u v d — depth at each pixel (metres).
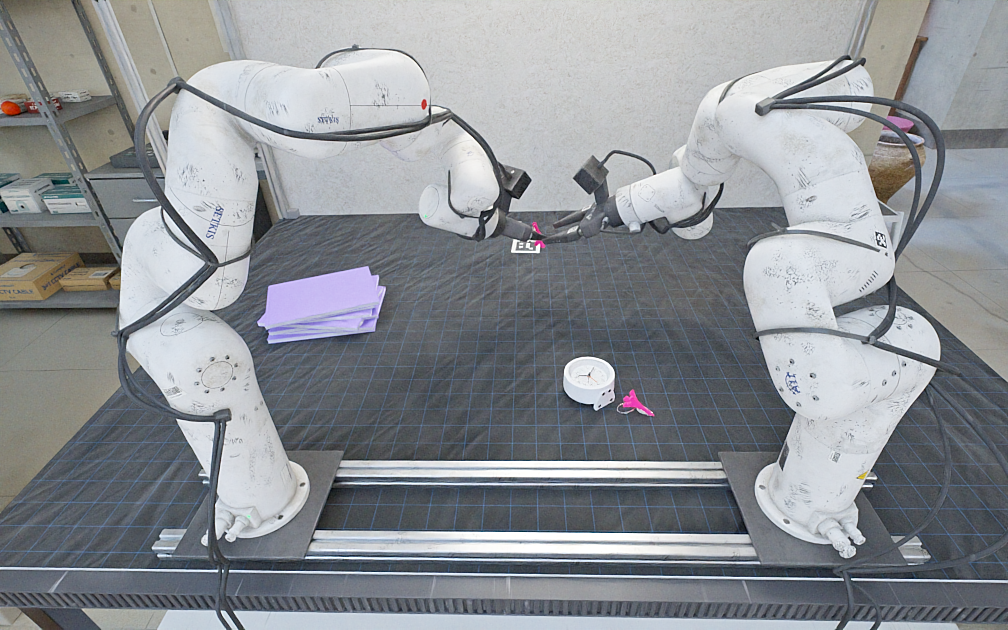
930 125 0.505
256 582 0.690
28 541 0.749
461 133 0.848
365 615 1.113
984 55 3.804
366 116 0.544
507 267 1.369
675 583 0.671
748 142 0.583
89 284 2.542
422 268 1.379
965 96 3.965
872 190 0.541
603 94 1.464
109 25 0.949
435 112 0.717
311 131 0.504
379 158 1.588
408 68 0.574
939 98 4.114
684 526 0.734
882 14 2.032
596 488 0.787
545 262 1.384
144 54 2.217
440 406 0.948
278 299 1.152
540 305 1.214
